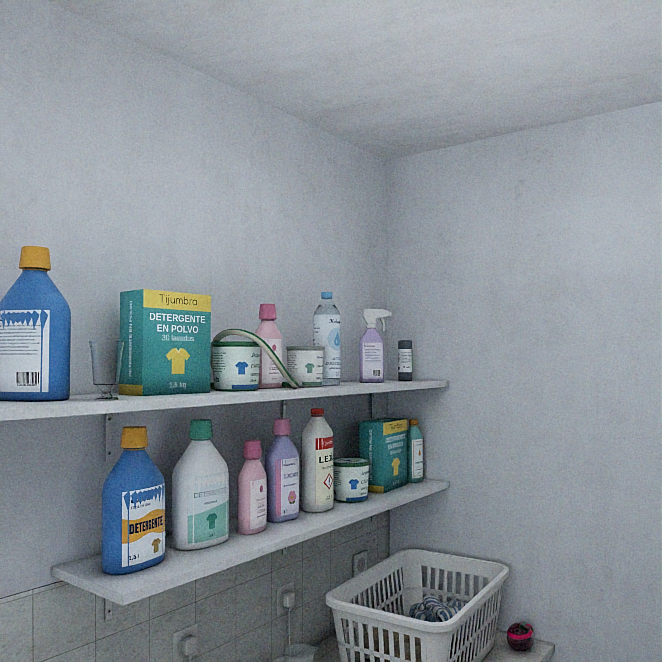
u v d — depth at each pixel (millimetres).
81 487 1400
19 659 1263
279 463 1712
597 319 1999
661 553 1859
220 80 1779
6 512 1262
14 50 1300
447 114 2033
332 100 1923
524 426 2131
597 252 2006
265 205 1924
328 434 1851
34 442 1316
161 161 1608
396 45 1580
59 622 1337
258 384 1617
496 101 1926
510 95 1880
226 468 1535
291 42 1565
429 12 1425
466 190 2293
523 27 1487
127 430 1333
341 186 2252
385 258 2480
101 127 1467
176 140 1649
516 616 2120
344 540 2193
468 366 2264
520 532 2124
